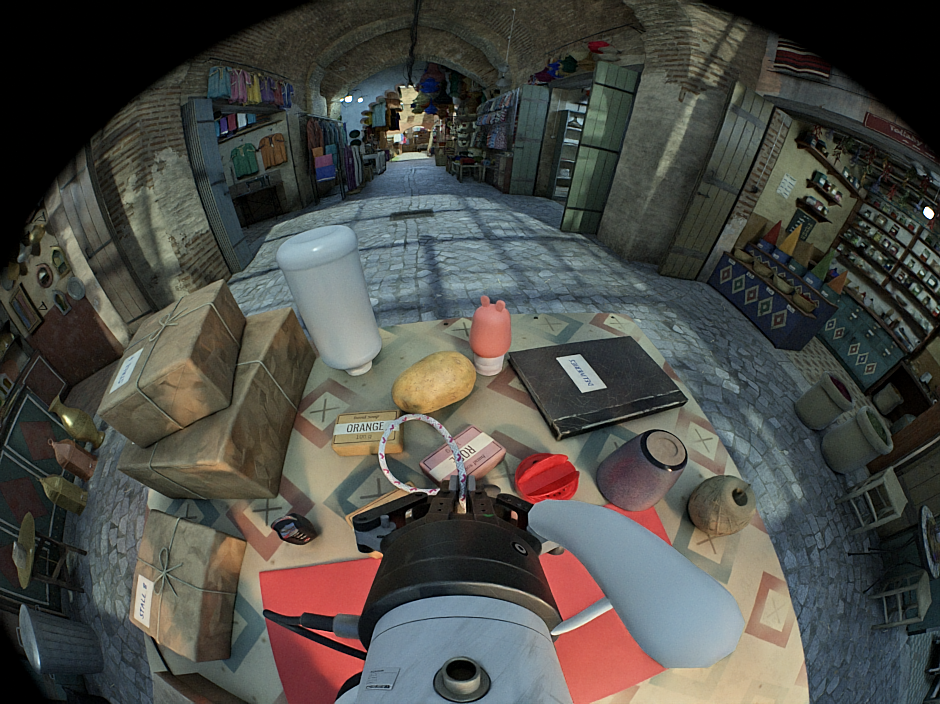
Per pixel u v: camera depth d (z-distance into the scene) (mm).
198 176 950
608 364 431
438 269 2056
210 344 206
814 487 1286
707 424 411
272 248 2456
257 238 2786
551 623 95
